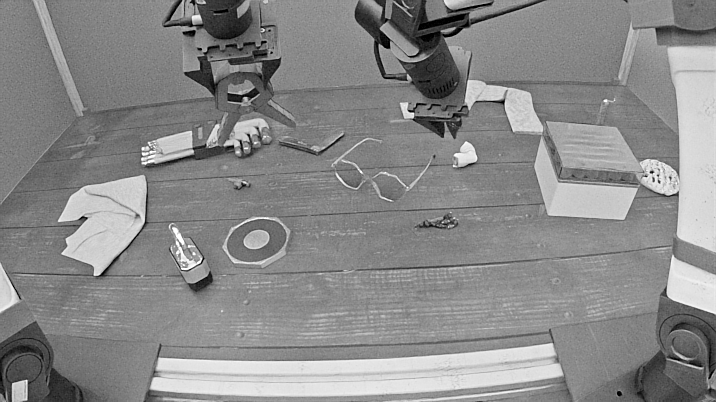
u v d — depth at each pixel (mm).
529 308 486
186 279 514
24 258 588
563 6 861
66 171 788
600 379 358
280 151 785
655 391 307
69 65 918
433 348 455
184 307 513
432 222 604
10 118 742
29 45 787
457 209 633
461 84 504
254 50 442
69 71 927
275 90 1000
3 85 715
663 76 805
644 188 647
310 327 485
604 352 380
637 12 202
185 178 736
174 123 908
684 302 256
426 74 449
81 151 848
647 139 767
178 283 544
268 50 456
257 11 445
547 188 621
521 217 611
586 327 406
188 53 448
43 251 600
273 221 622
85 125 951
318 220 631
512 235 584
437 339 463
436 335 468
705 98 203
